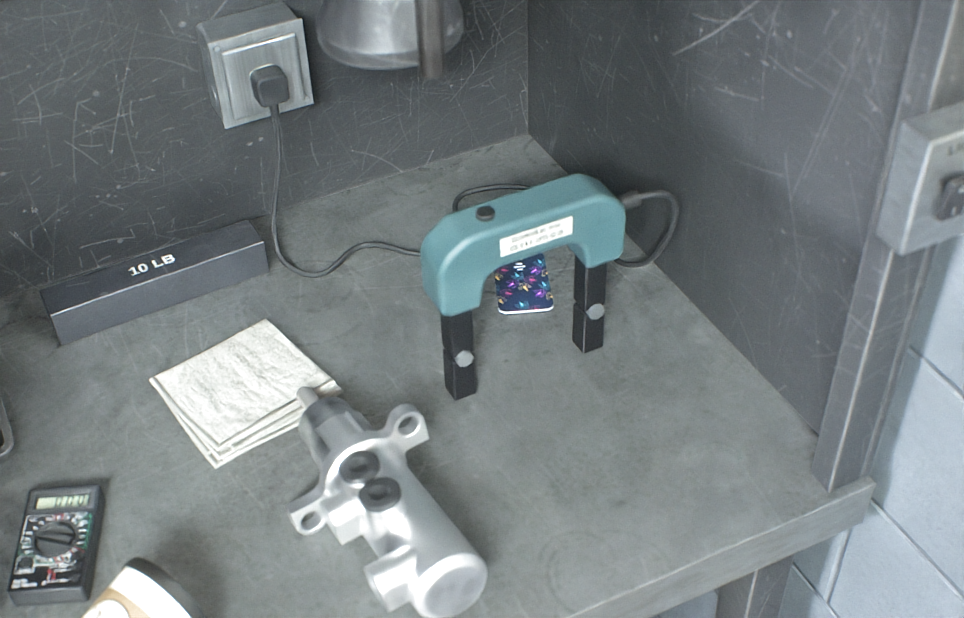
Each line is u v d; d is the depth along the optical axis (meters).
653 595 1.128
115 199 1.408
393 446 1.147
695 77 1.196
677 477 1.192
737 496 1.172
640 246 1.429
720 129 1.188
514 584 1.114
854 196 1.036
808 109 1.051
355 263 1.442
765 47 1.076
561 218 1.155
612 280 1.399
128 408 1.293
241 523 1.178
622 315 1.357
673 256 1.365
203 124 1.394
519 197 1.162
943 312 1.047
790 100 1.070
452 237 1.133
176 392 1.288
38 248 1.405
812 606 1.437
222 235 1.416
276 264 1.447
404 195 1.530
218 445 1.232
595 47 1.360
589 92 1.411
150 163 1.397
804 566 1.422
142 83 1.329
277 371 1.304
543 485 1.193
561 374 1.298
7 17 1.218
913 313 1.027
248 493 1.203
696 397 1.265
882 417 1.117
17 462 1.247
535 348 1.327
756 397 1.261
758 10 1.066
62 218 1.394
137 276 1.372
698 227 1.293
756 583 1.289
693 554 1.127
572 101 1.458
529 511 1.171
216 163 1.435
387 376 1.308
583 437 1.234
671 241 1.357
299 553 1.149
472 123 1.558
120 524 1.184
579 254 1.218
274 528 1.172
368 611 1.101
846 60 0.983
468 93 1.525
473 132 1.569
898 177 0.881
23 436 1.272
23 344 1.371
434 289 1.163
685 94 1.224
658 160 1.320
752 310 1.252
